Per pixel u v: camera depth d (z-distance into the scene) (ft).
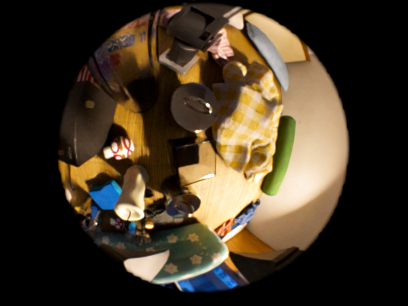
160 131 0.581
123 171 0.481
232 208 1.450
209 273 1.700
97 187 0.324
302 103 1.445
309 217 0.781
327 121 0.720
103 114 0.246
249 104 0.531
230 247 1.944
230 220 1.526
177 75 0.525
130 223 0.419
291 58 0.907
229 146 0.717
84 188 0.239
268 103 0.490
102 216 0.264
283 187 2.053
